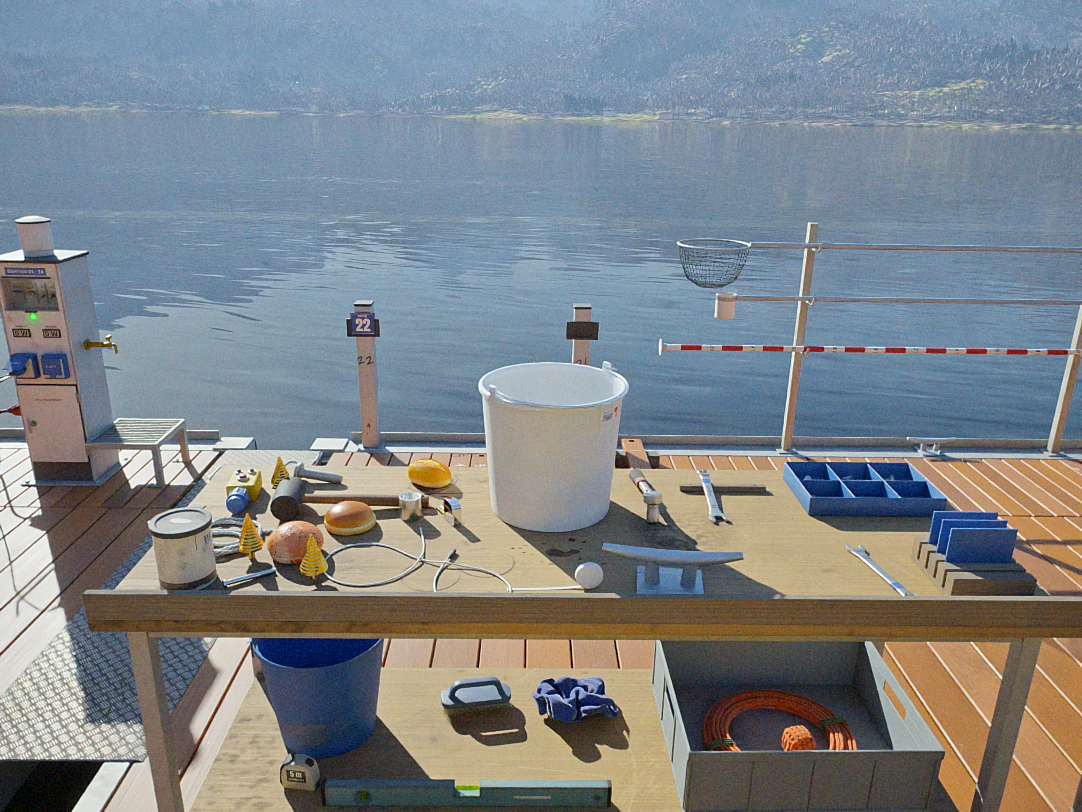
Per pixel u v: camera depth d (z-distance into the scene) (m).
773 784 1.678
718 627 1.411
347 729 1.830
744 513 1.808
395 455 4.147
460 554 1.618
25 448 4.153
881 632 1.419
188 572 1.460
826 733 1.916
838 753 1.653
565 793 1.712
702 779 1.668
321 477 1.908
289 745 1.855
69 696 2.396
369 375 4.086
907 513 1.802
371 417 4.158
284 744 1.883
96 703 2.369
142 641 1.451
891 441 4.355
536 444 1.633
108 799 2.050
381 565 1.574
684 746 1.682
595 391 1.854
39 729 2.266
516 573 1.554
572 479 1.667
